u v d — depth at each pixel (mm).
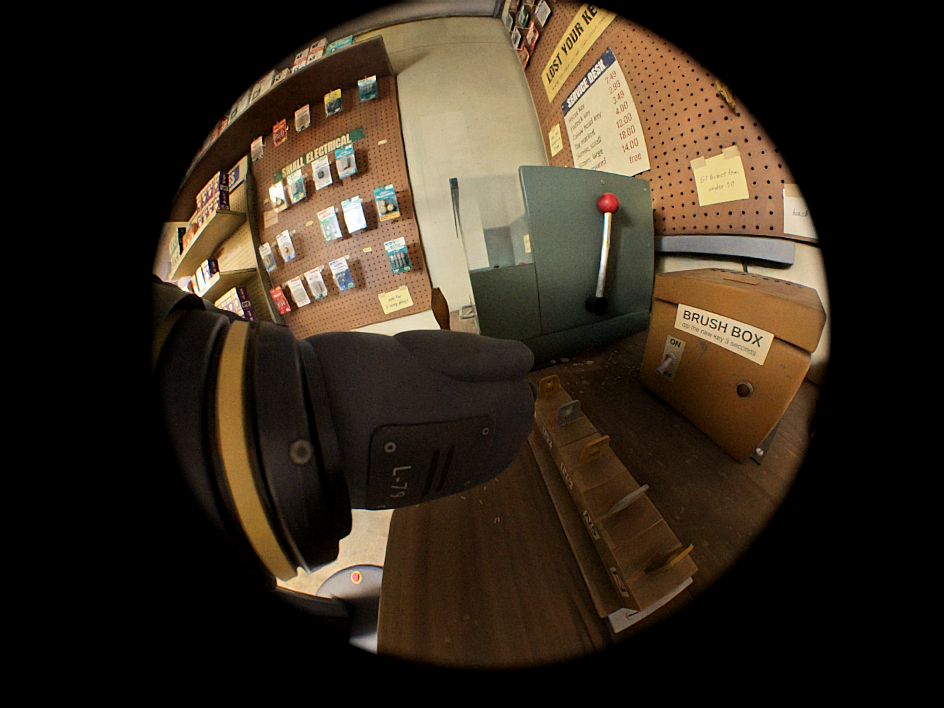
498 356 67
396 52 282
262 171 369
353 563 378
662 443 118
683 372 131
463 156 596
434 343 52
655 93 125
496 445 60
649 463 108
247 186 347
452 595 51
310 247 595
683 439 111
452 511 111
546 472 128
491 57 374
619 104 213
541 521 95
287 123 305
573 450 118
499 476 138
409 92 422
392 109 439
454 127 536
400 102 438
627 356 260
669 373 149
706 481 68
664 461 103
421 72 377
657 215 290
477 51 348
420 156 567
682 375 132
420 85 414
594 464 103
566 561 64
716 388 94
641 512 62
